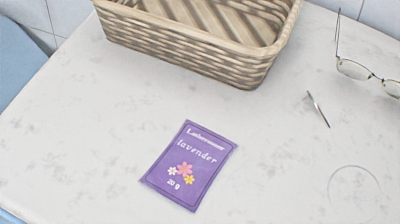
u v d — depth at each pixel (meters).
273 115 0.411
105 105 0.426
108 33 0.465
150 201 0.357
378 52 0.471
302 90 0.431
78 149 0.393
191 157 0.377
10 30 0.868
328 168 0.369
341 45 0.478
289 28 0.385
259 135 0.397
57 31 0.896
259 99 0.425
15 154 0.391
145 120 0.412
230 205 0.352
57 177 0.374
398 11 0.468
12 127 0.412
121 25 0.436
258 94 0.429
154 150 0.390
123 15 0.418
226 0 0.513
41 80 0.451
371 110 0.411
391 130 0.393
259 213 0.345
